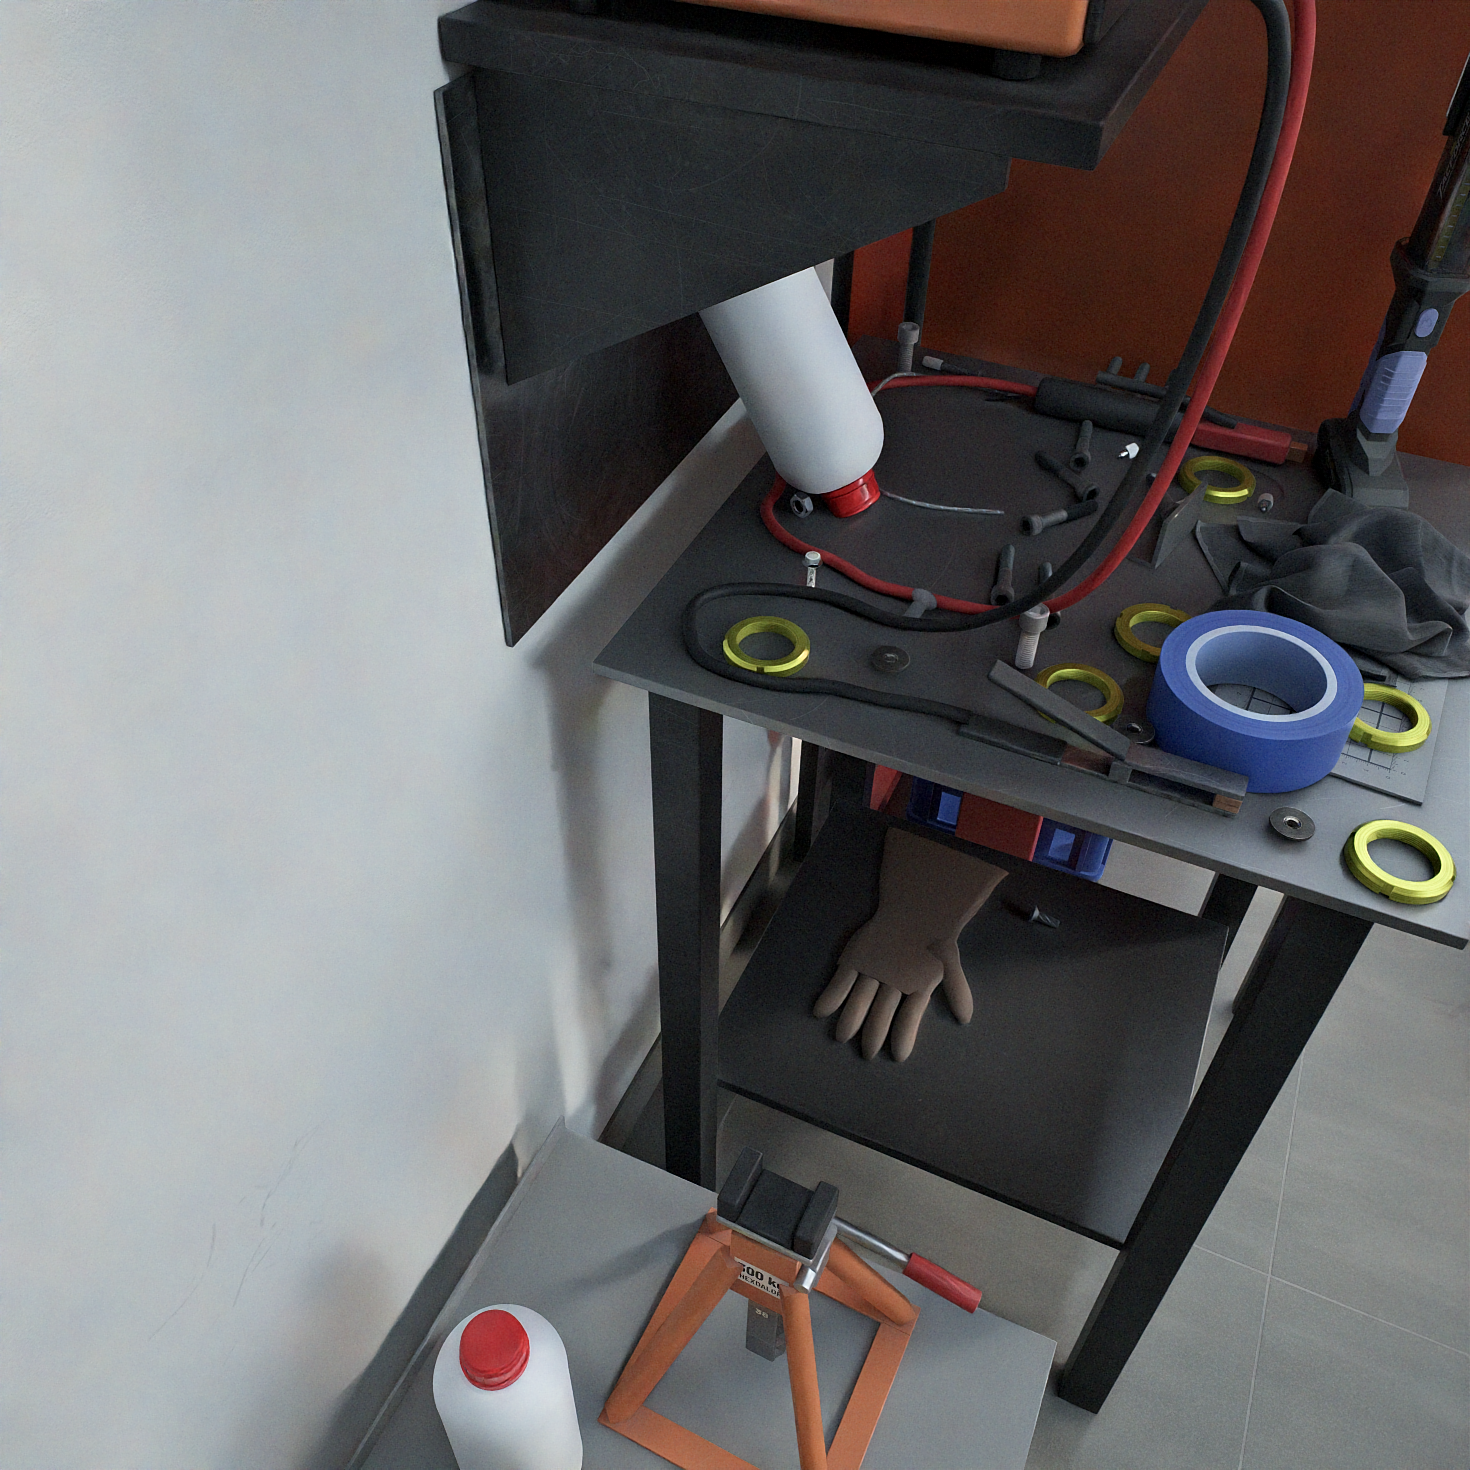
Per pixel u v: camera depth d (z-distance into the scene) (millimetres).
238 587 612
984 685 853
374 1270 976
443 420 728
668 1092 1231
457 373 727
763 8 581
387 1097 911
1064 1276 1380
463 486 767
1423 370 956
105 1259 671
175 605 578
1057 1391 1296
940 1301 1059
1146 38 612
